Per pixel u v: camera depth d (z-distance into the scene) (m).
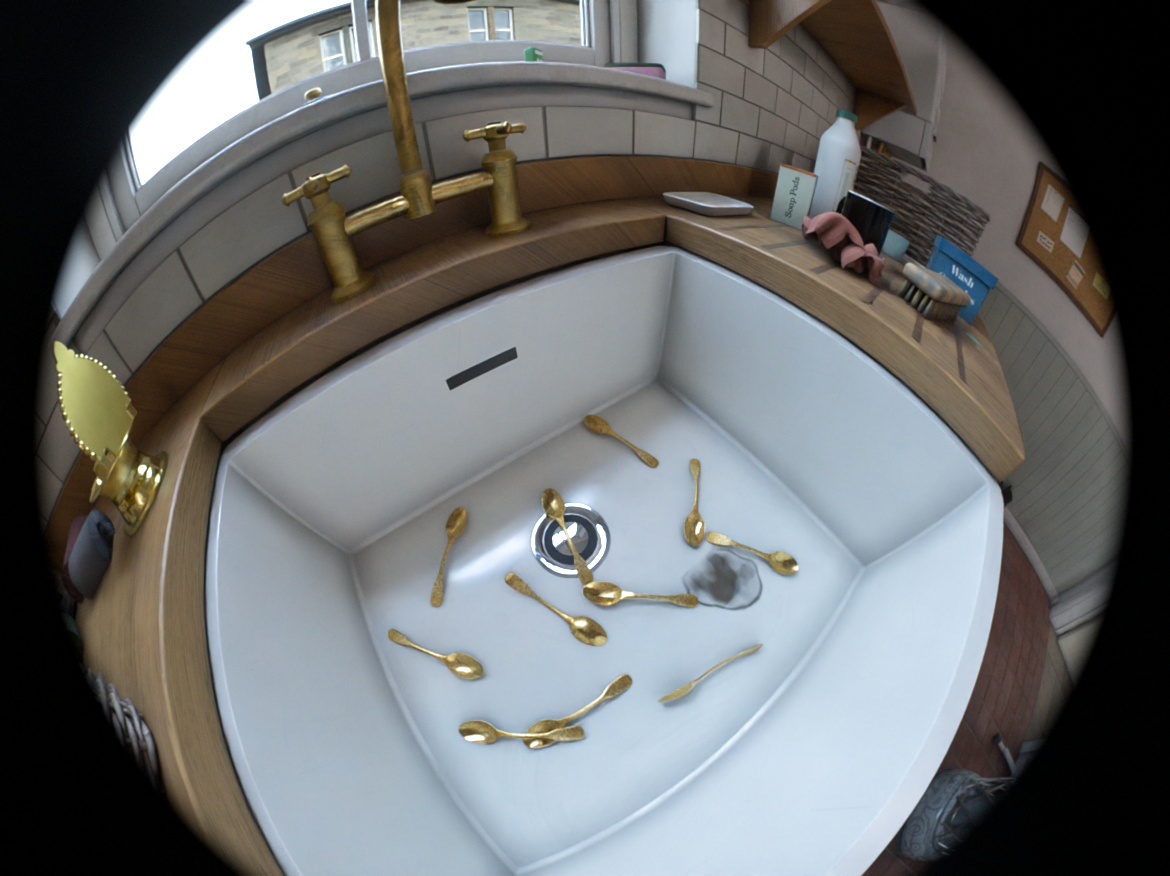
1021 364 0.538
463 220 0.314
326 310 0.225
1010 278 0.442
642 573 0.327
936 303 0.199
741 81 0.314
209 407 0.158
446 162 0.258
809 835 0.051
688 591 0.311
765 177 0.524
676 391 0.492
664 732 0.221
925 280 0.194
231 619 0.106
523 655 0.276
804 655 0.249
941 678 0.071
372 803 0.098
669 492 0.387
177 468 0.116
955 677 0.062
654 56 0.308
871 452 0.249
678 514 0.369
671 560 0.334
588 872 0.101
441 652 0.274
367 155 0.200
